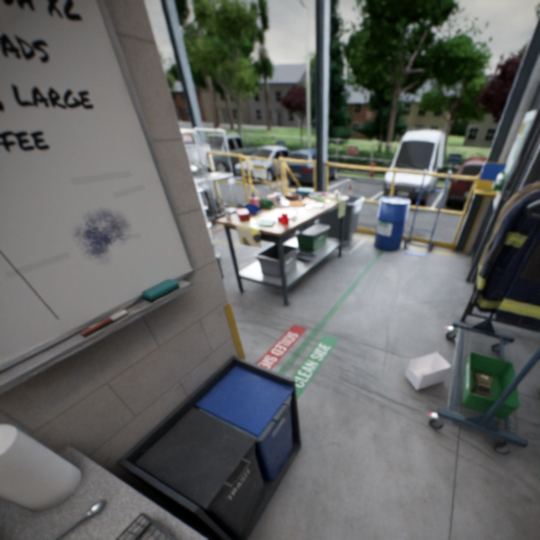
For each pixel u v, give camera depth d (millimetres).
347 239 4387
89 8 564
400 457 1727
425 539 1392
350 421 1922
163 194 820
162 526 643
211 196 5153
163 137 782
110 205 704
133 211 758
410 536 1400
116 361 856
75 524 633
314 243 3643
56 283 652
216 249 4286
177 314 1014
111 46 613
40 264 615
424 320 2927
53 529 635
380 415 1968
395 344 2598
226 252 4205
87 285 711
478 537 1405
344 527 1422
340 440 1806
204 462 1010
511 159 3047
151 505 680
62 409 758
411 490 1575
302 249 3770
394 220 4093
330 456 1718
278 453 1453
